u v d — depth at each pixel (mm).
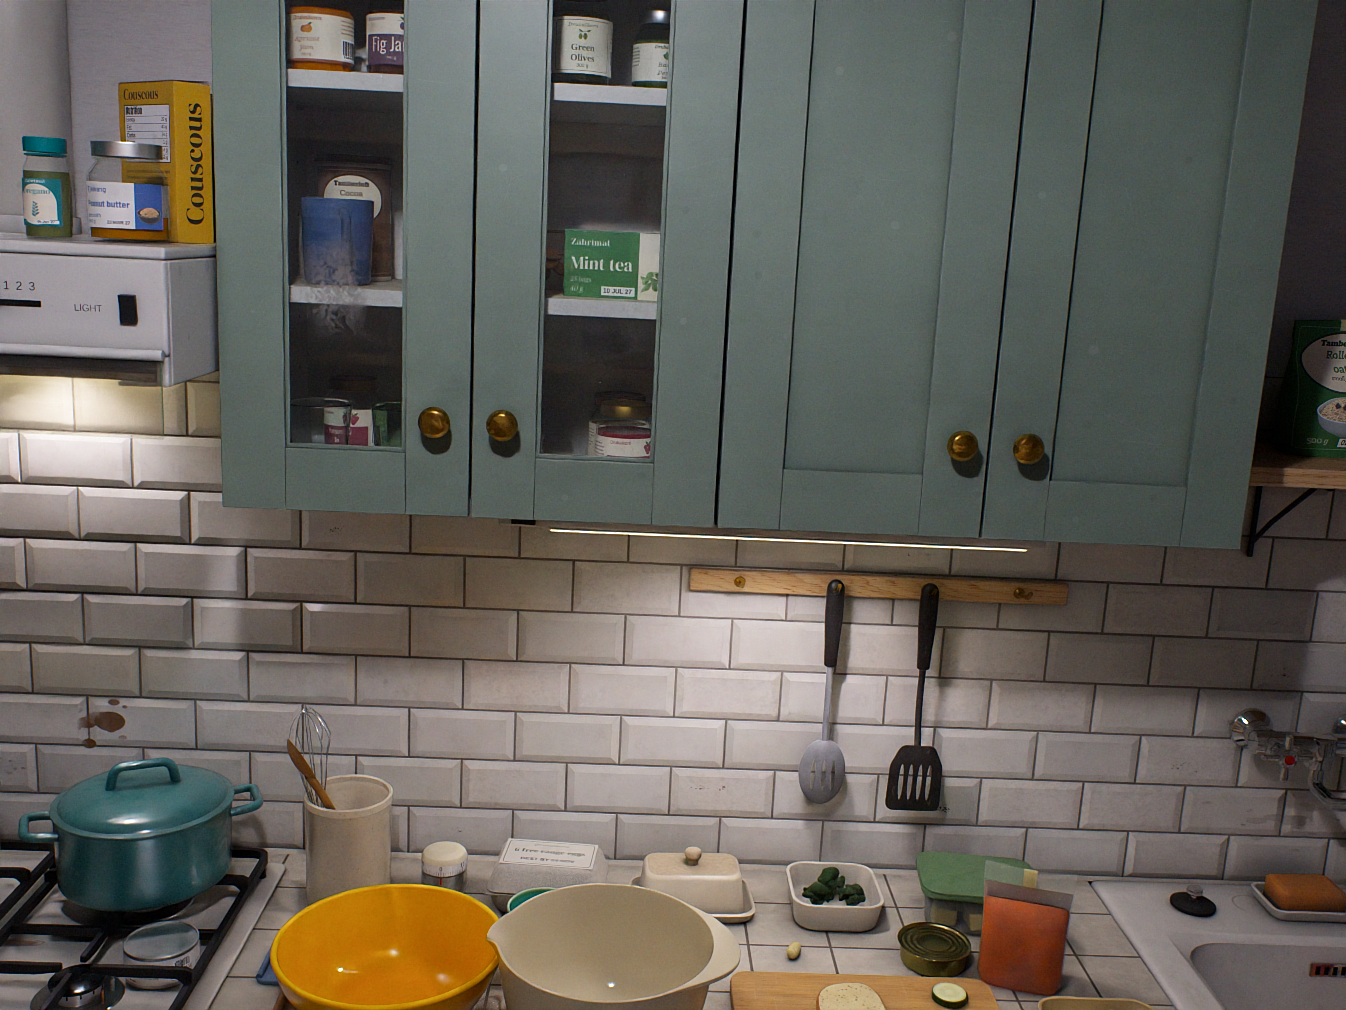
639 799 1850
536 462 1420
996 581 1783
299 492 1420
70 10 1622
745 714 1827
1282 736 1785
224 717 1810
